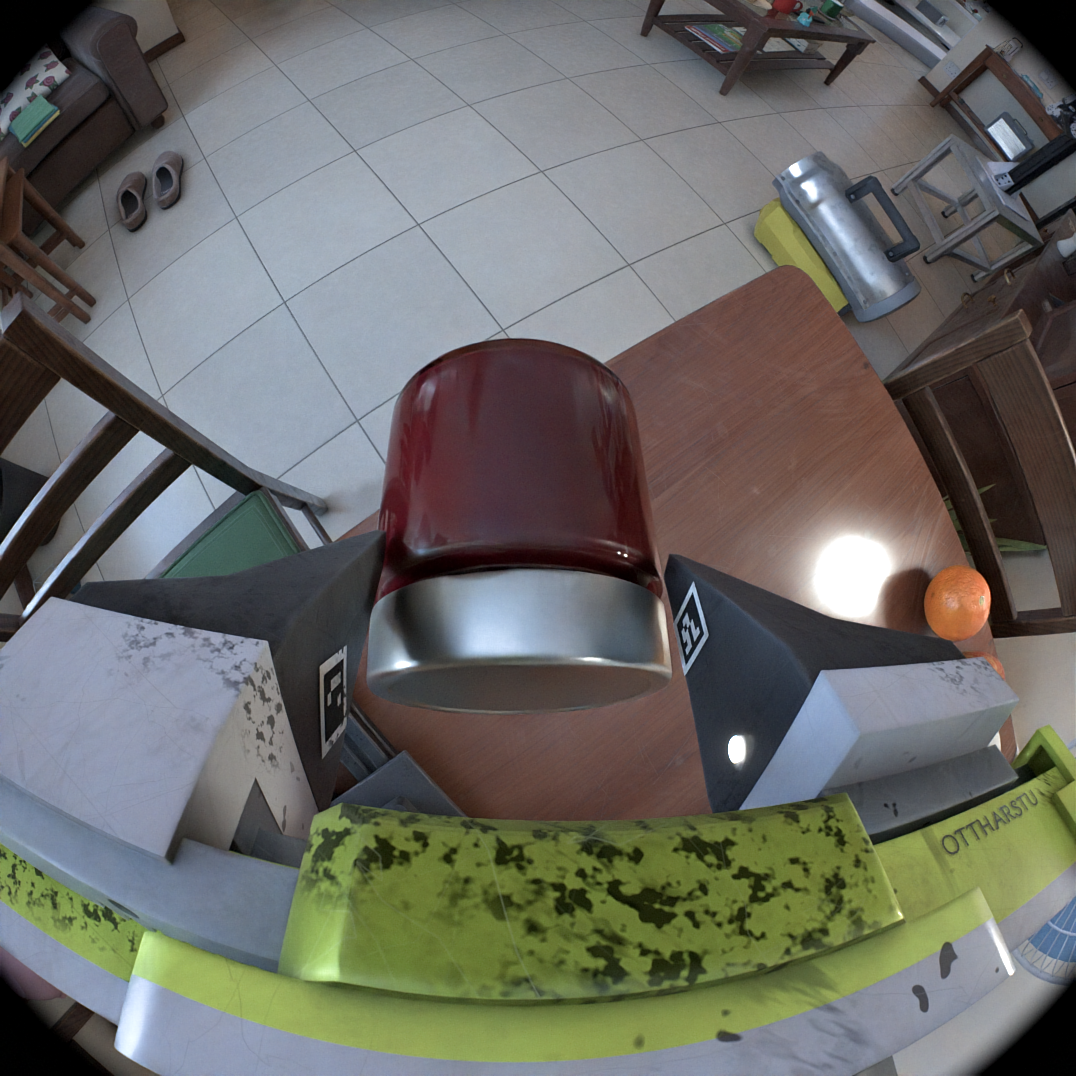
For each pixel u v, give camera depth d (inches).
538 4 52.06
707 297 49.46
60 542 37.70
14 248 23.62
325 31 46.54
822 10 41.01
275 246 43.47
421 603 3.83
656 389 15.71
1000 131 56.67
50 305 38.48
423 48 48.17
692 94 53.27
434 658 3.58
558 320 46.82
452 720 14.08
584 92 50.49
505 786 14.11
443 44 48.66
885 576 16.55
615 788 14.55
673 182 50.56
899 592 16.62
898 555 16.73
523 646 3.51
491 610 3.63
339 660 3.02
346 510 42.80
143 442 40.16
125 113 33.93
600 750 14.58
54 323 9.34
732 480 15.84
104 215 40.18
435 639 3.64
